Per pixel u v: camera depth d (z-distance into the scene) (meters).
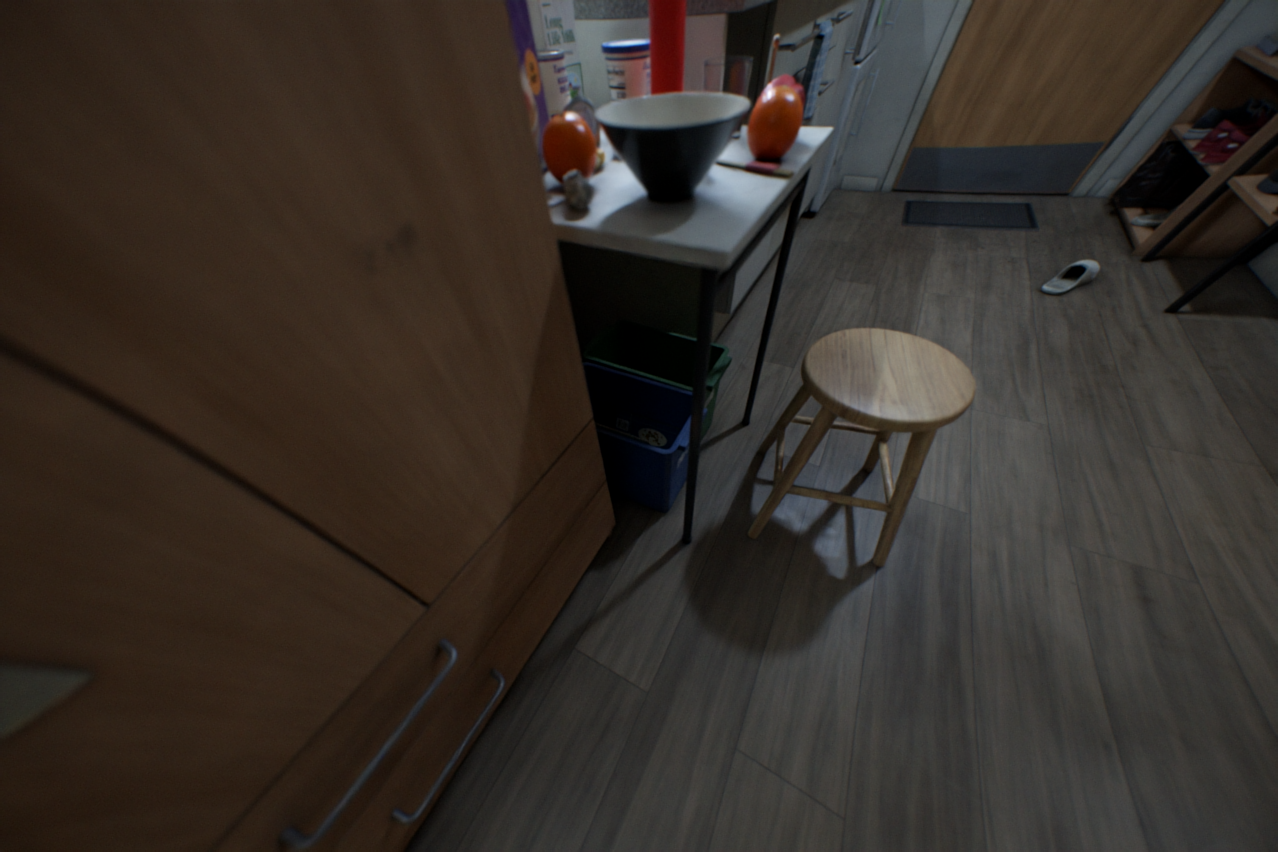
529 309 0.453
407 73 0.282
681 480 1.071
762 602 0.899
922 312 1.650
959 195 2.432
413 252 0.319
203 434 0.248
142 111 0.201
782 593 0.910
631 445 0.878
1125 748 0.725
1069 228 2.033
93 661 0.249
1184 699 0.770
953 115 2.250
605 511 0.880
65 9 0.184
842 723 0.747
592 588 0.939
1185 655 0.814
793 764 0.712
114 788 0.283
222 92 0.218
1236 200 1.635
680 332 1.213
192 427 0.244
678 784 0.700
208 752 0.320
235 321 0.244
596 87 0.872
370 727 0.458
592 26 0.809
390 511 0.379
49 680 0.236
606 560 0.985
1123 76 1.994
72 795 0.268
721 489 1.112
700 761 0.719
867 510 1.045
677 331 1.216
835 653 0.824
